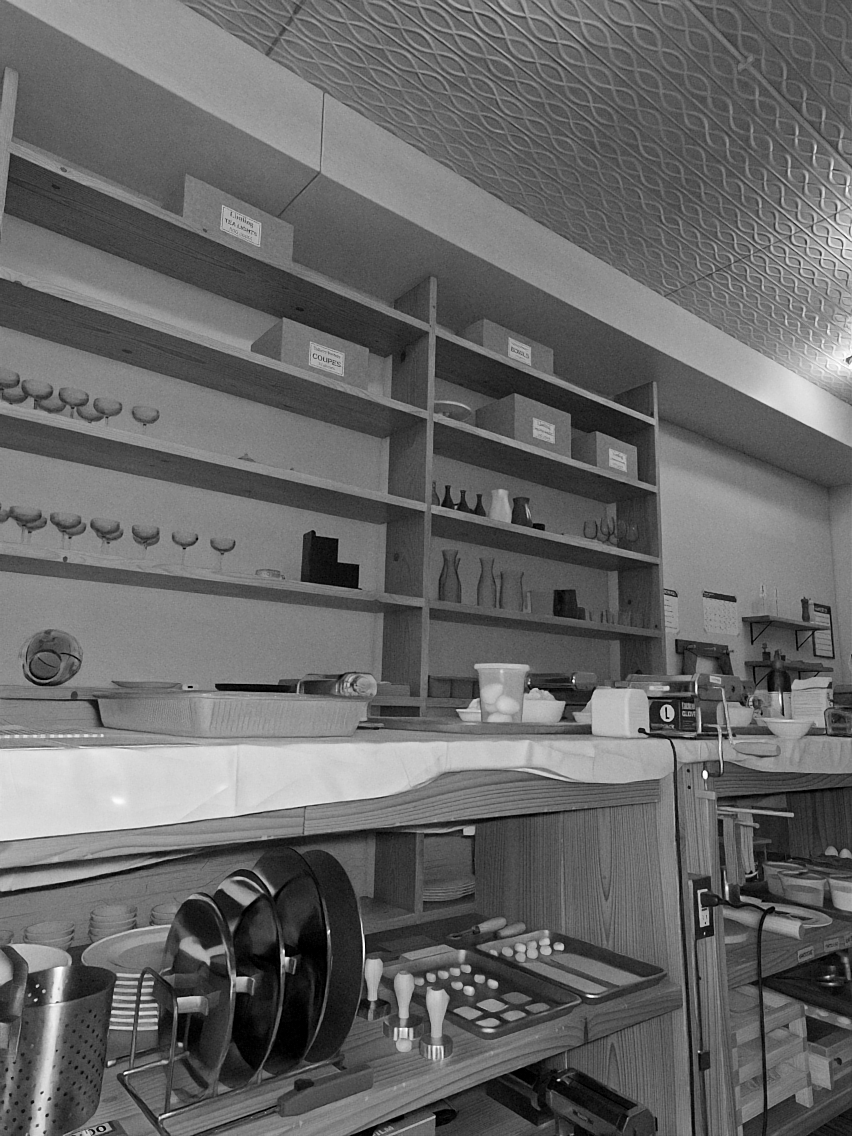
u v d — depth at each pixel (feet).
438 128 10.021
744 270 13.042
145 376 9.481
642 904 5.156
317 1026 3.341
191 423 9.775
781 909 6.696
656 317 13.623
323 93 9.520
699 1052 4.955
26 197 8.385
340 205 9.861
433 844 11.296
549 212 11.616
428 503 10.576
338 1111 3.296
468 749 3.810
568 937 5.508
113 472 9.075
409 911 9.625
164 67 8.159
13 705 8.109
